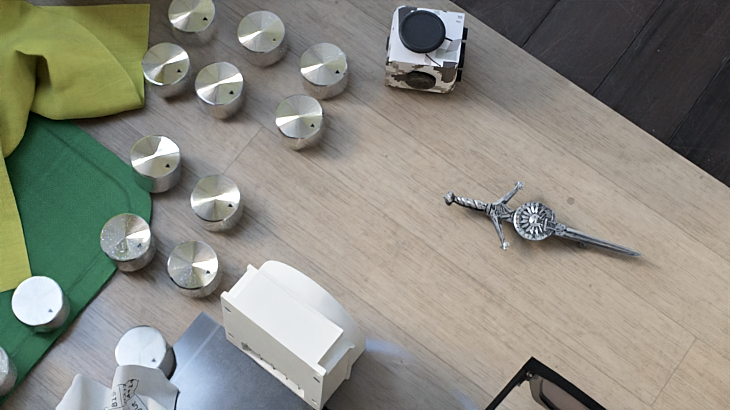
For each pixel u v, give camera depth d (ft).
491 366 1.845
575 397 1.667
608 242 1.884
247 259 1.903
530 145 1.972
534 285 1.890
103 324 1.865
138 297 1.880
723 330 1.865
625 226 1.924
